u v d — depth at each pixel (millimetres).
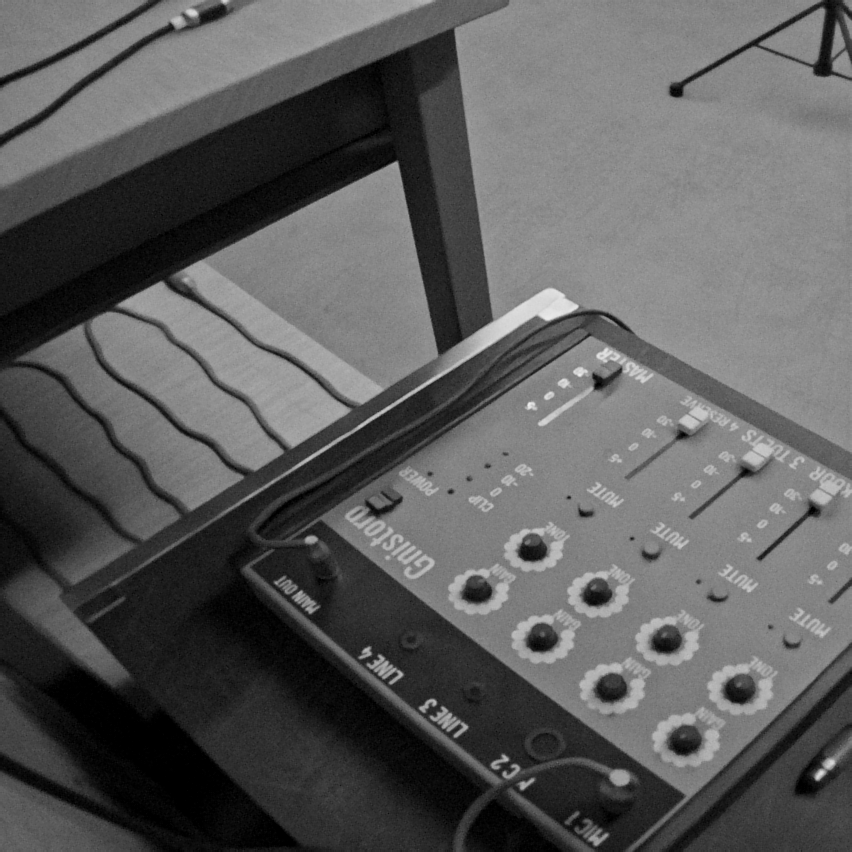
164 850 715
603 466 725
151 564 730
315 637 624
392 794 598
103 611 697
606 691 583
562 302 941
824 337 1652
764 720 575
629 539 677
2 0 753
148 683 655
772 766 609
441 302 1003
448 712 583
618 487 711
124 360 1400
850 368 1599
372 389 1353
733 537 677
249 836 1049
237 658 672
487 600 643
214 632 687
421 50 772
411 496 707
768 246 1830
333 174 860
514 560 666
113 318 1467
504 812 589
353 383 1362
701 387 860
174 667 665
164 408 1320
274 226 1903
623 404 769
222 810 1073
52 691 861
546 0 2606
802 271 1776
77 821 572
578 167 2025
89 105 615
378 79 864
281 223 1909
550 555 668
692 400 771
